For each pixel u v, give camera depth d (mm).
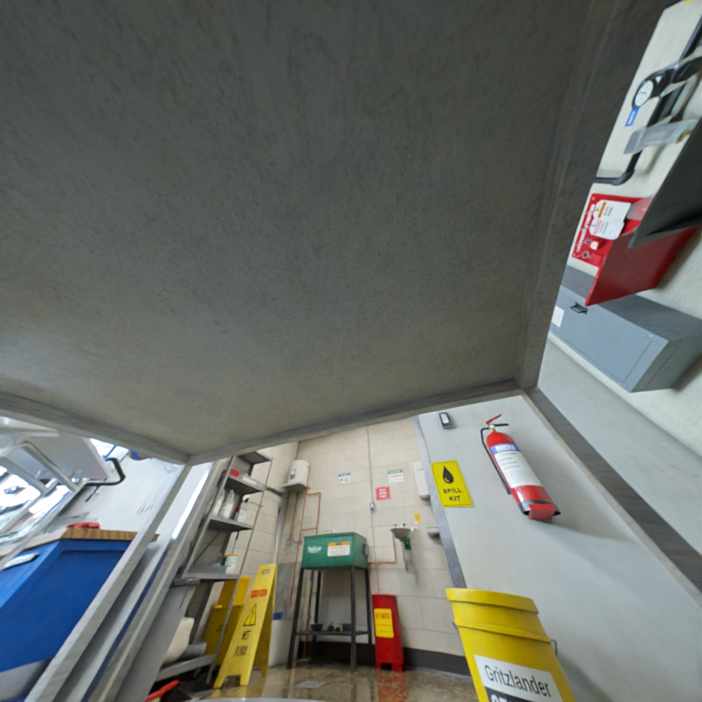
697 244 949
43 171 331
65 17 259
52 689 628
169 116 288
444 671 2516
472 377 605
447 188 325
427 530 3078
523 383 568
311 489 4209
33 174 334
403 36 251
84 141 309
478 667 868
